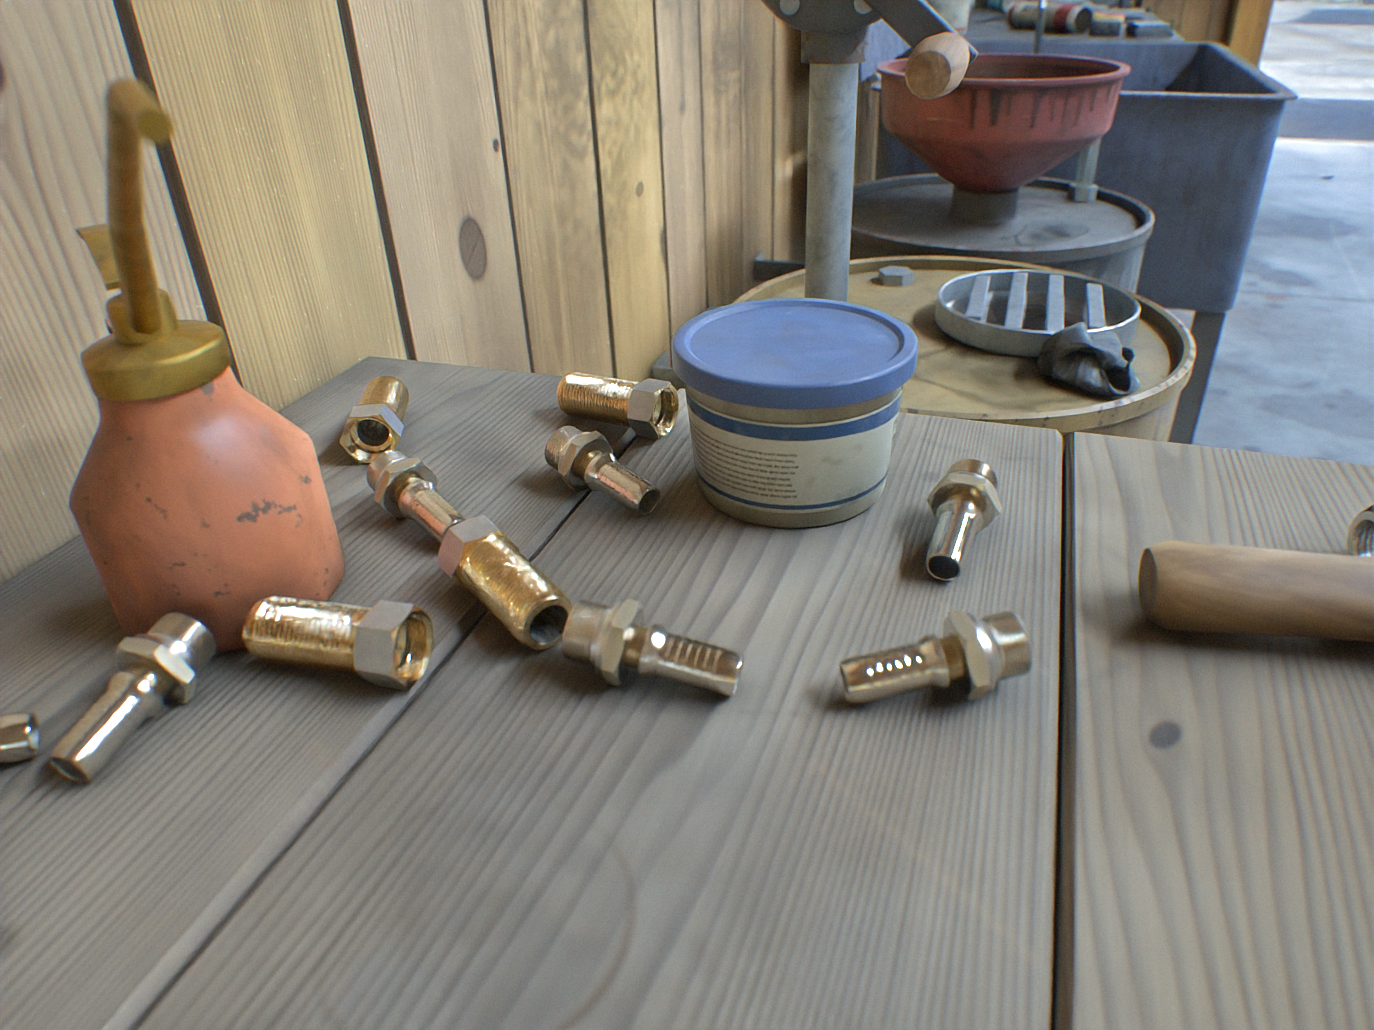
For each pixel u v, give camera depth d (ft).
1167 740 0.832
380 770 0.837
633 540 1.149
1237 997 0.625
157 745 0.873
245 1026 0.635
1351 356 8.634
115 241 0.743
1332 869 0.708
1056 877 0.751
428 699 0.916
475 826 0.780
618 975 0.661
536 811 0.792
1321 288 10.303
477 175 2.016
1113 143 3.947
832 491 1.127
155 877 0.744
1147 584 0.967
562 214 2.423
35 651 1.001
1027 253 2.957
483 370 1.637
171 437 0.907
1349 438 7.243
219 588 0.946
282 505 0.964
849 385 1.035
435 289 1.932
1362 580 0.890
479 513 1.218
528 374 1.614
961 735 0.848
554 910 0.708
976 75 3.571
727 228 3.775
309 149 1.536
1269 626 0.904
